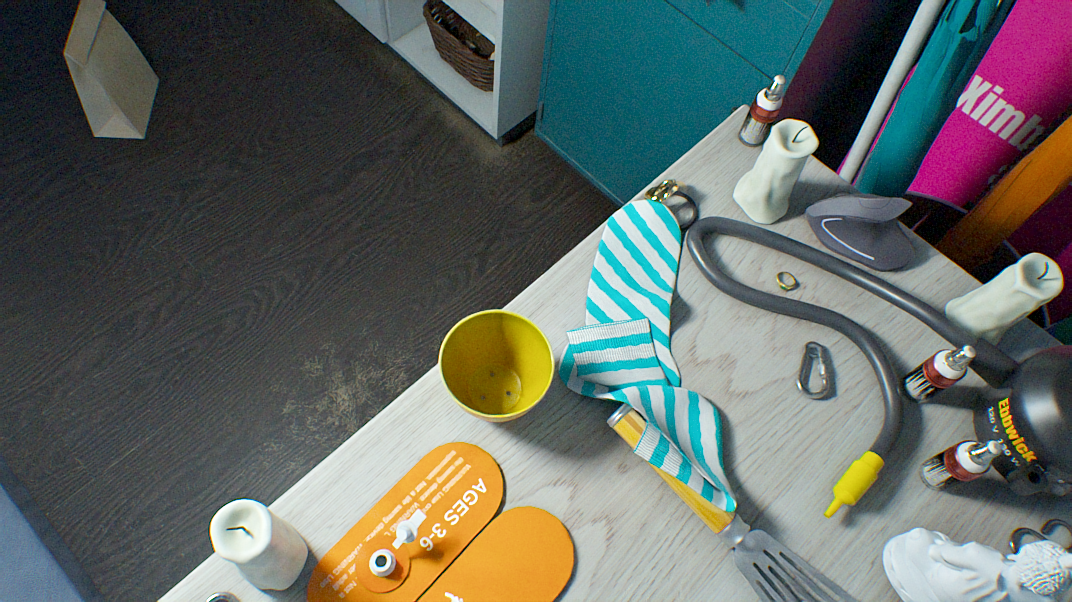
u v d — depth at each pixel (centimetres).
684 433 73.9
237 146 195.0
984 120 132.2
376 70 208.2
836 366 79.6
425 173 194.9
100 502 156.2
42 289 175.3
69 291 175.5
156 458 160.6
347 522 70.1
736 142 91.4
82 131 194.2
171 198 187.4
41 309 173.2
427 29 201.2
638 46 144.9
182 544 153.6
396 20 193.6
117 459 160.0
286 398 167.6
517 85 178.8
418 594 67.4
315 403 167.5
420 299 179.7
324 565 68.0
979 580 61.8
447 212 190.3
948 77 97.2
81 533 153.5
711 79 136.4
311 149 196.0
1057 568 55.7
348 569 67.9
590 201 194.2
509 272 184.1
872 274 84.6
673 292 82.2
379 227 187.3
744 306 82.0
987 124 132.2
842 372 79.4
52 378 166.6
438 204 191.1
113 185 188.0
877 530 72.6
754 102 86.2
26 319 172.0
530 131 202.5
